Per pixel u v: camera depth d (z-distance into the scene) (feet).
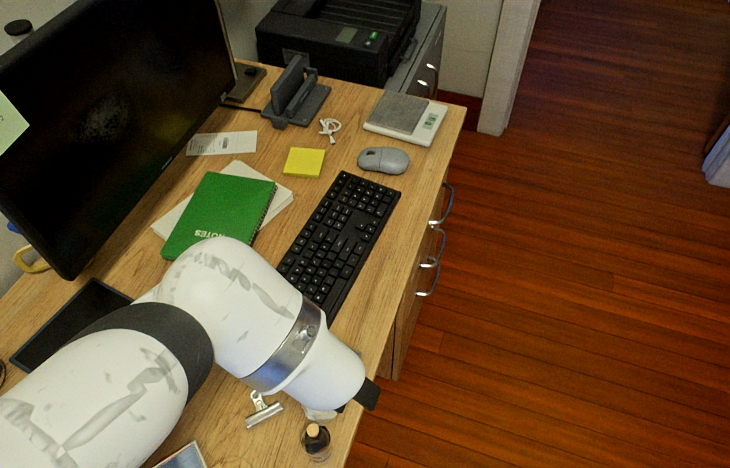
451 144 3.638
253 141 3.646
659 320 5.515
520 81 8.145
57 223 2.228
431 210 3.261
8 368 2.594
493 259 5.999
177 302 1.068
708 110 7.719
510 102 6.896
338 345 1.246
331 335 1.254
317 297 2.782
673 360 5.233
